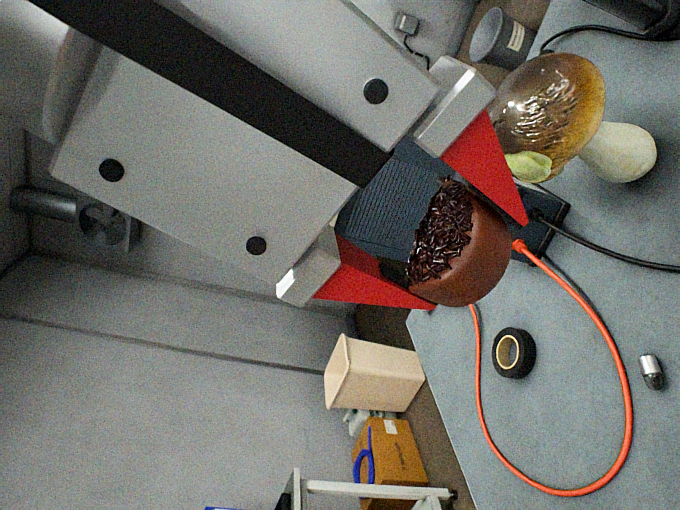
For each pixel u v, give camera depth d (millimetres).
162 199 104
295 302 141
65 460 1873
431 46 2790
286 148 101
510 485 460
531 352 473
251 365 2892
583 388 397
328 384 2437
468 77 103
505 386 515
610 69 450
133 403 2298
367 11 2641
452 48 2803
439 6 2667
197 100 91
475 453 538
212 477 2063
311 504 2100
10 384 2116
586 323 414
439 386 673
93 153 94
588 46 493
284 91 85
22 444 1861
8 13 62
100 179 98
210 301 3392
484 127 115
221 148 98
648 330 344
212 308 3319
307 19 84
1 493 1638
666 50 379
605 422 363
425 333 767
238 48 85
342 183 109
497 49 1847
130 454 2022
